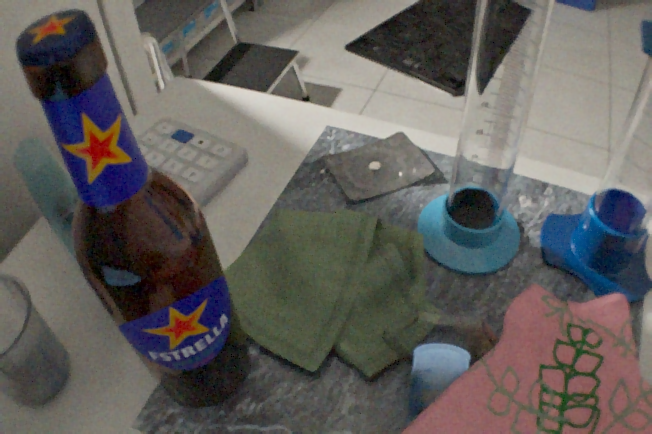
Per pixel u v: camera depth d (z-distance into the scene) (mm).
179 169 411
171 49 2016
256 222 394
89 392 307
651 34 238
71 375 315
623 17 2413
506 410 266
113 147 174
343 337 320
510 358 278
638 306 326
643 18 2419
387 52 2164
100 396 305
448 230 357
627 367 266
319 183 416
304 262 331
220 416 296
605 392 263
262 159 439
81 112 158
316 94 2002
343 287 322
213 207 406
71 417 295
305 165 430
